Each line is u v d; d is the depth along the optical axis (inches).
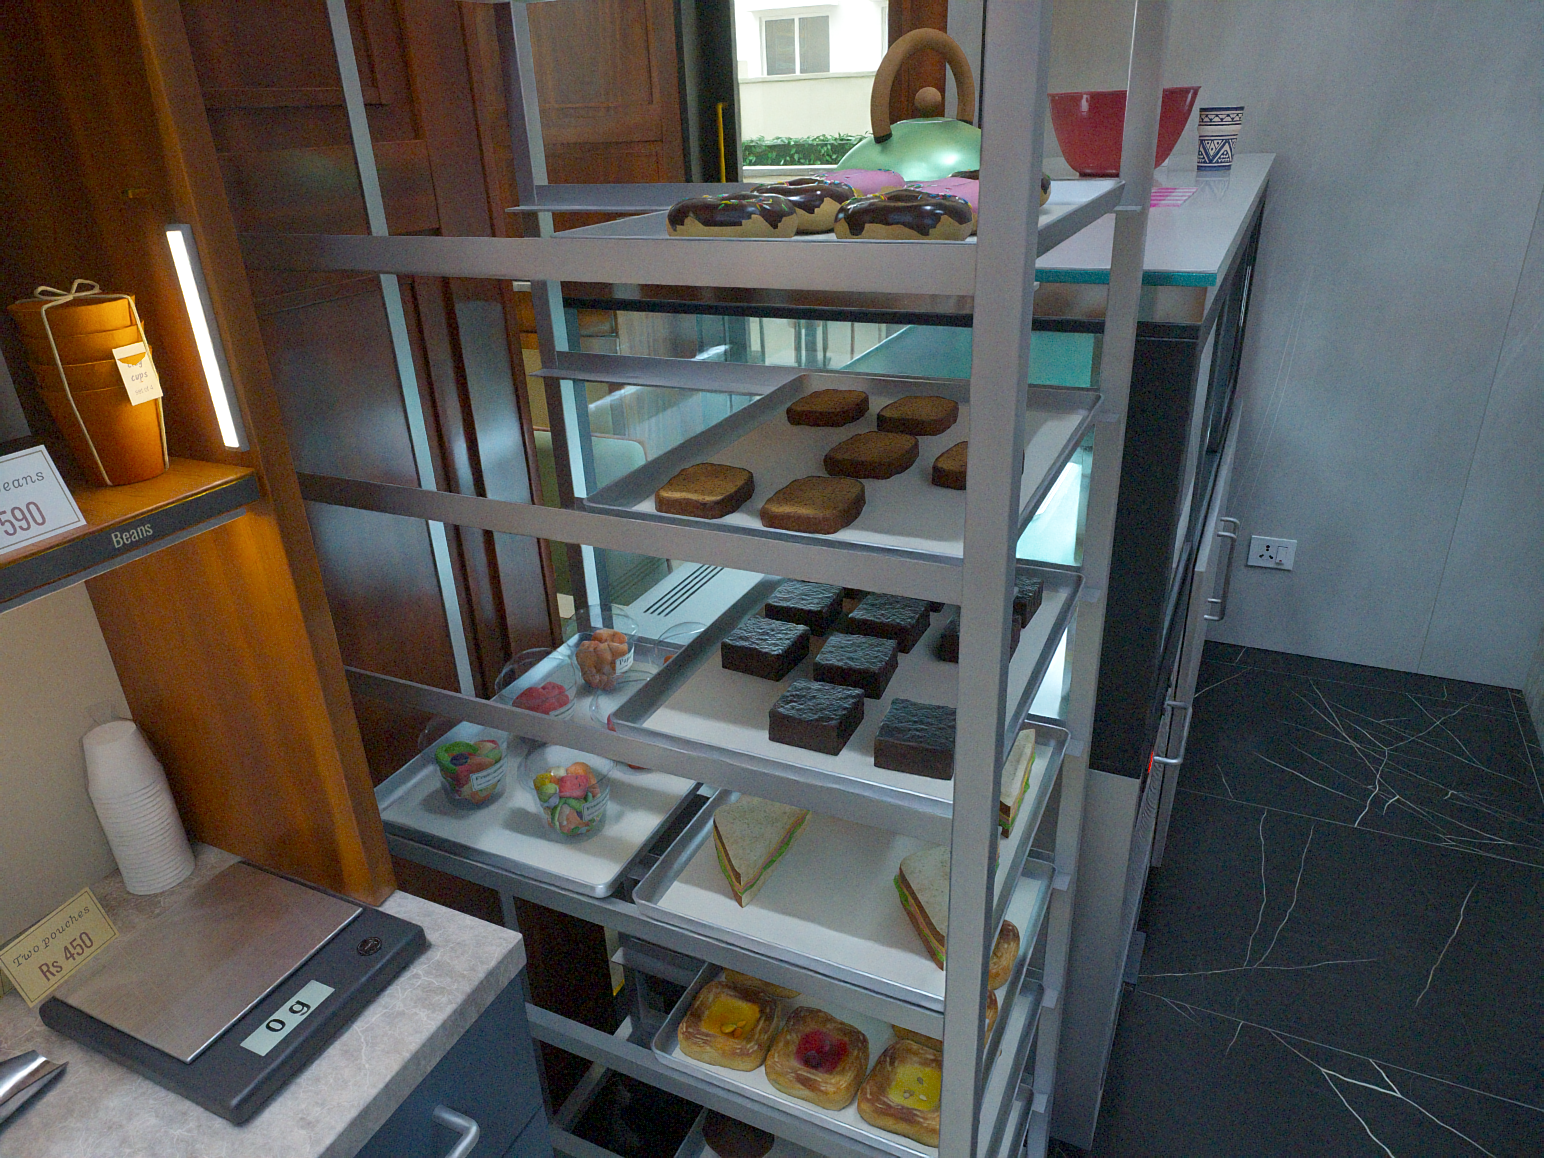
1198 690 108.52
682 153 151.27
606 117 154.19
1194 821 89.27
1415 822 88.01
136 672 32.93
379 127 41.79
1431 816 88.64
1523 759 95.45
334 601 43.30
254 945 29.57
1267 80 94.68
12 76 24.44
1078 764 43.87
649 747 30.33
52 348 23.44
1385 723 101.62
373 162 37.12
